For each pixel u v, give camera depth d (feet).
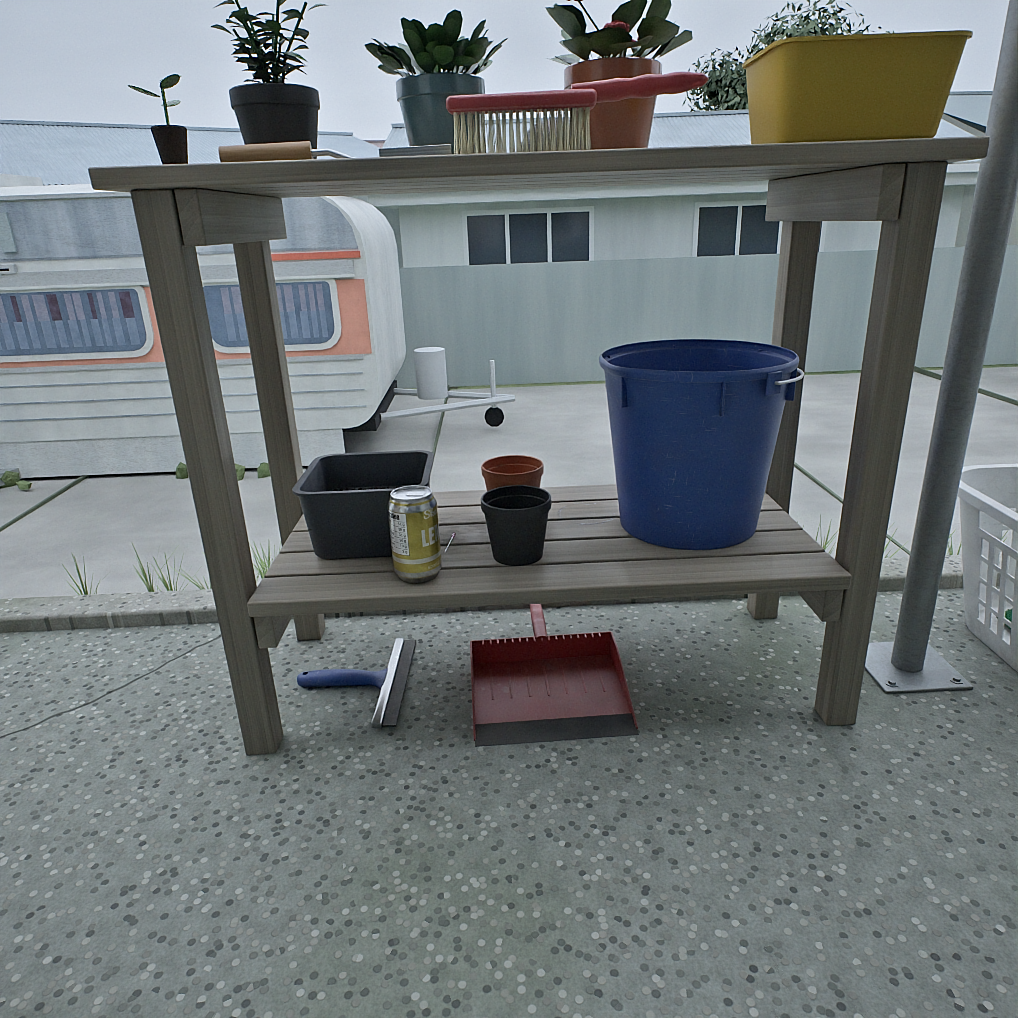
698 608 4.697
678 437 3.249
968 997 2.336
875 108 2.620
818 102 2.610
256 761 3.488
